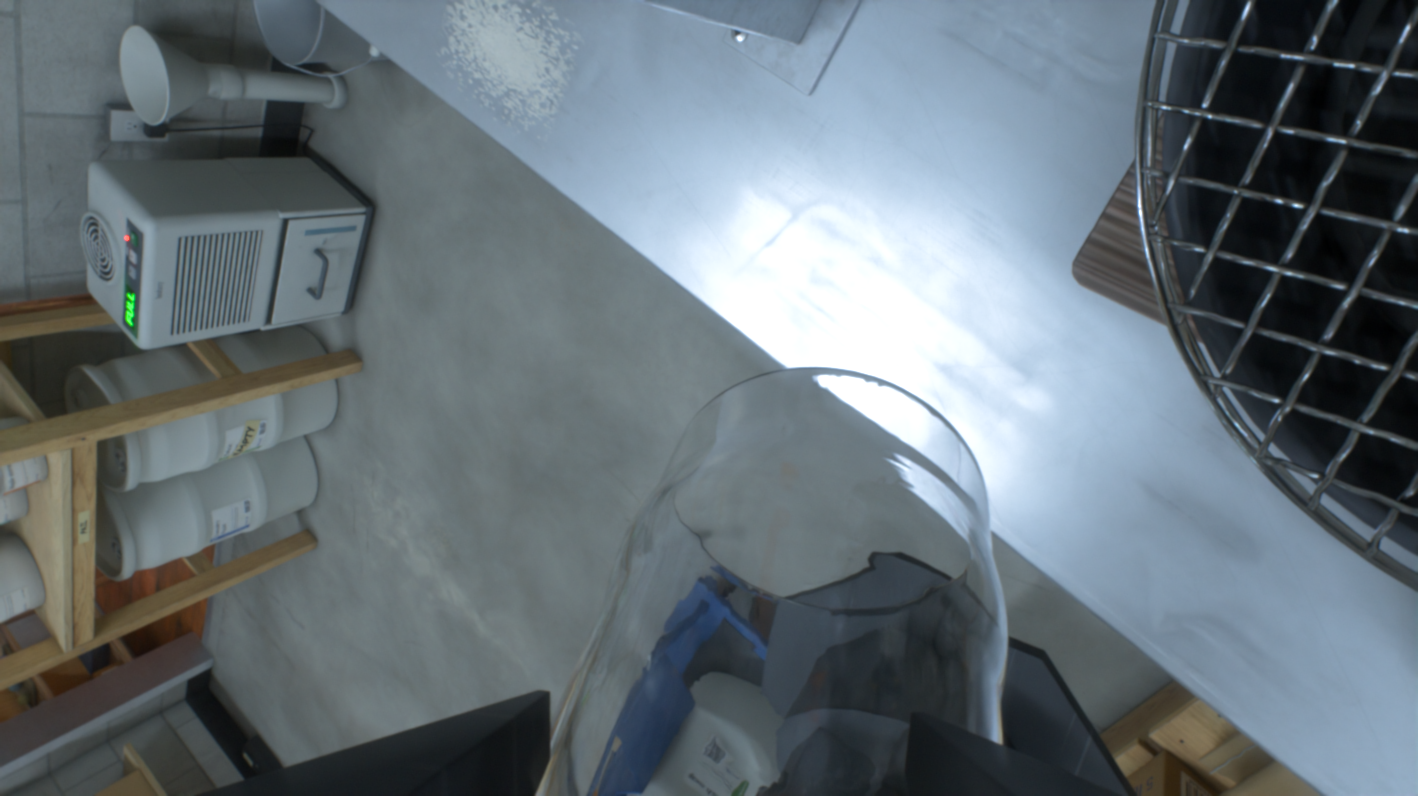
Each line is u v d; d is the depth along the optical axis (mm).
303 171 1893
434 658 2356
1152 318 302
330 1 529
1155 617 349
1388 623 303
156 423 1719
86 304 1779
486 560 2080
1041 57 314
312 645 2776
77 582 1848
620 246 1561
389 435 2165
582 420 1748
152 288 1588
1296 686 326
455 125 1713
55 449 1563
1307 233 226
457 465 2036
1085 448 346
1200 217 200
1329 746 326
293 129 1997
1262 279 209
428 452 2089
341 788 62
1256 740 341
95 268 1649
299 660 2867
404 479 2184
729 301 424
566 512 1859
